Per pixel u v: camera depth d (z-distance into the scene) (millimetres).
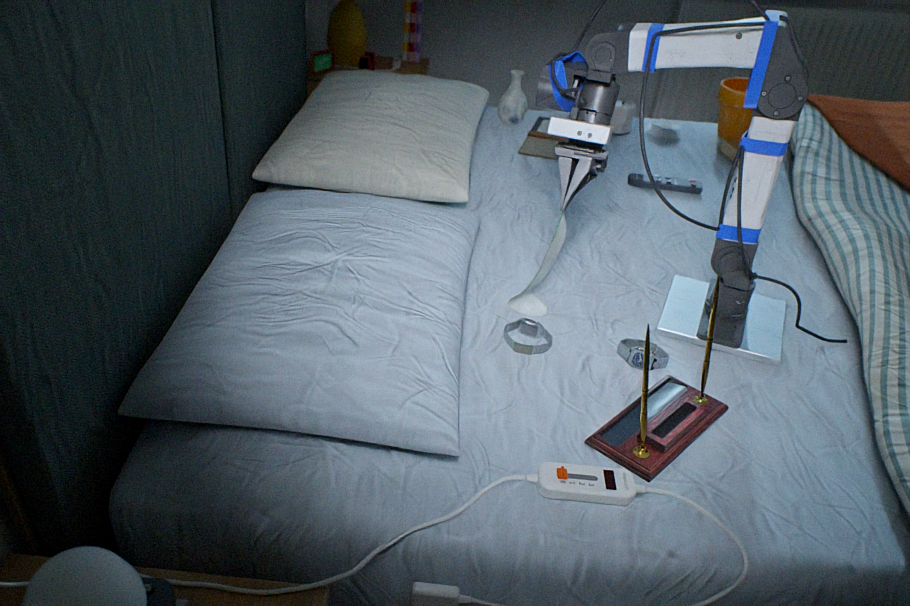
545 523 953
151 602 810
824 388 1191
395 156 1577
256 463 1013
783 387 1189
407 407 980
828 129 1836
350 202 1348
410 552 950
